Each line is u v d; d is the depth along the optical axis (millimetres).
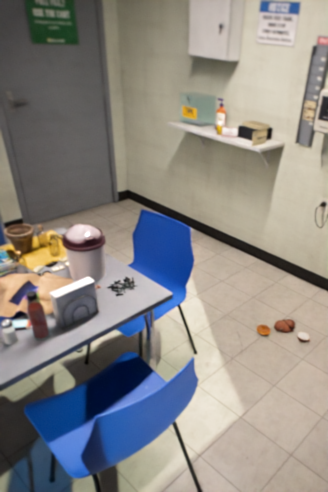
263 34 2514
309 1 2260
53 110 3232
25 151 3207
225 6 2453
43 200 3509
